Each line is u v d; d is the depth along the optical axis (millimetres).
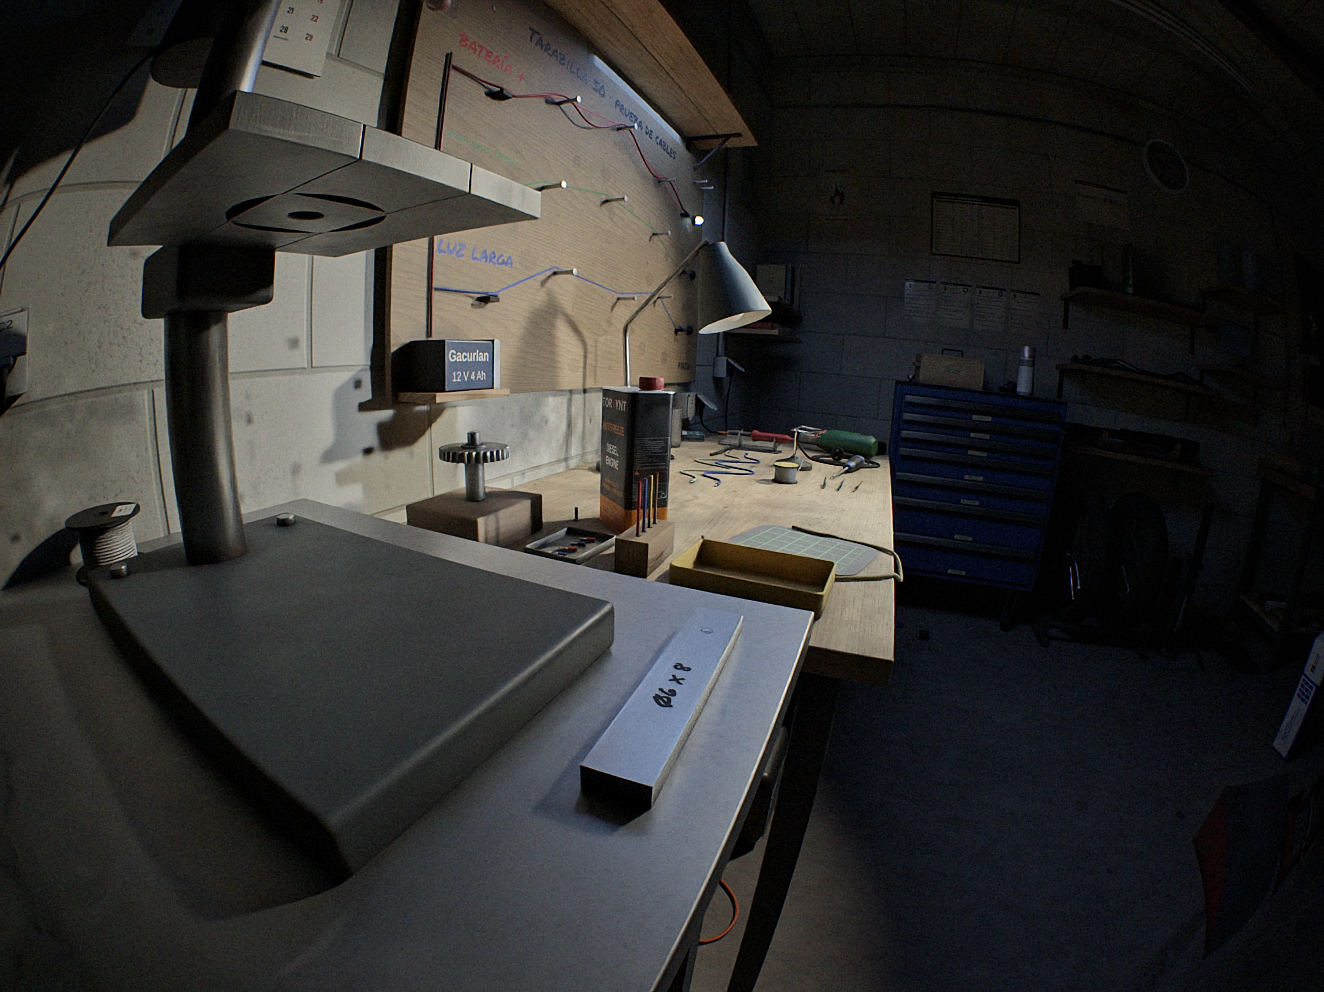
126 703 186
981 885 881
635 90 1143
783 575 603
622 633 327
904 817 1123
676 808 190
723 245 976
